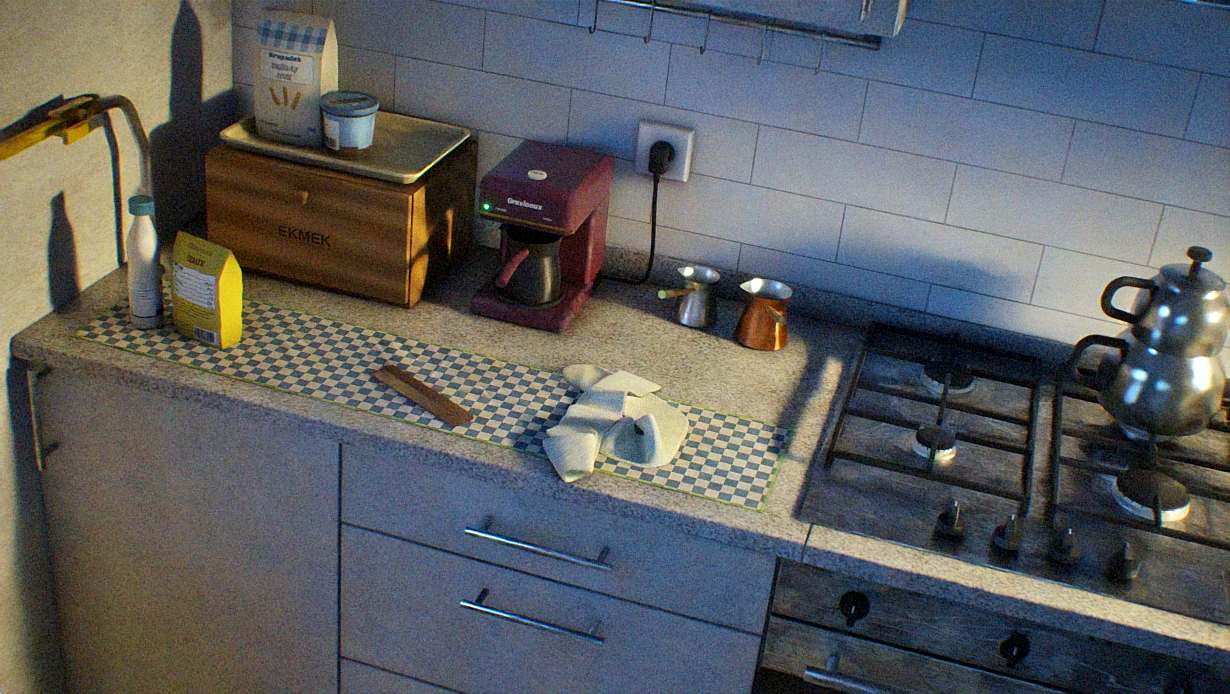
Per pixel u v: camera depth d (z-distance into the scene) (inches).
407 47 90.48
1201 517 73.09
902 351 86.61
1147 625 64.99
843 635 70.99
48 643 88.38
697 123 86.88
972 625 68.53
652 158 86.67
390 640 80.55
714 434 76.23
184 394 75.93
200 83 91.50
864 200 85.78
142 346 78.57
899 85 82.26
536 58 88.21
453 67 90.11
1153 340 76.45
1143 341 76.99
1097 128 79.90
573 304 85.85
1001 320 86.35
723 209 88.72
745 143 86.51
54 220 79.73
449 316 85.32
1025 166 82.03
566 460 71.47
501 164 83.90
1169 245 81.41
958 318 87.12
